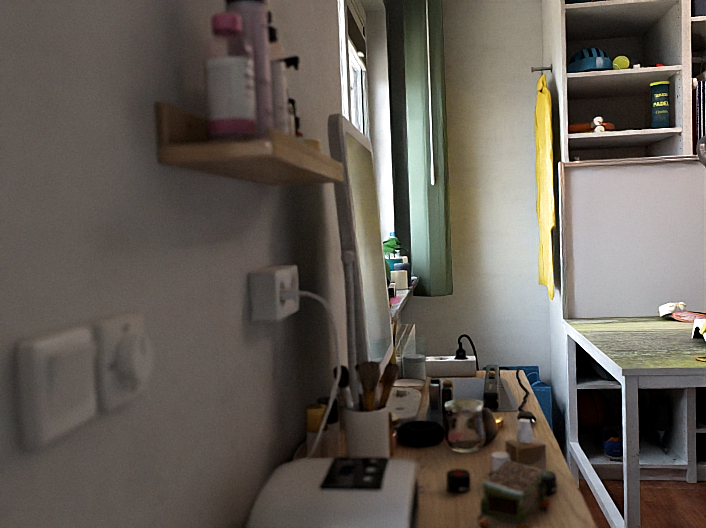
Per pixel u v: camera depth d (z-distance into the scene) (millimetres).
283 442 1151
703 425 2899
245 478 943
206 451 803
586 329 2526
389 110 3363
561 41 2835
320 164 914
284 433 1159
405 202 3560
